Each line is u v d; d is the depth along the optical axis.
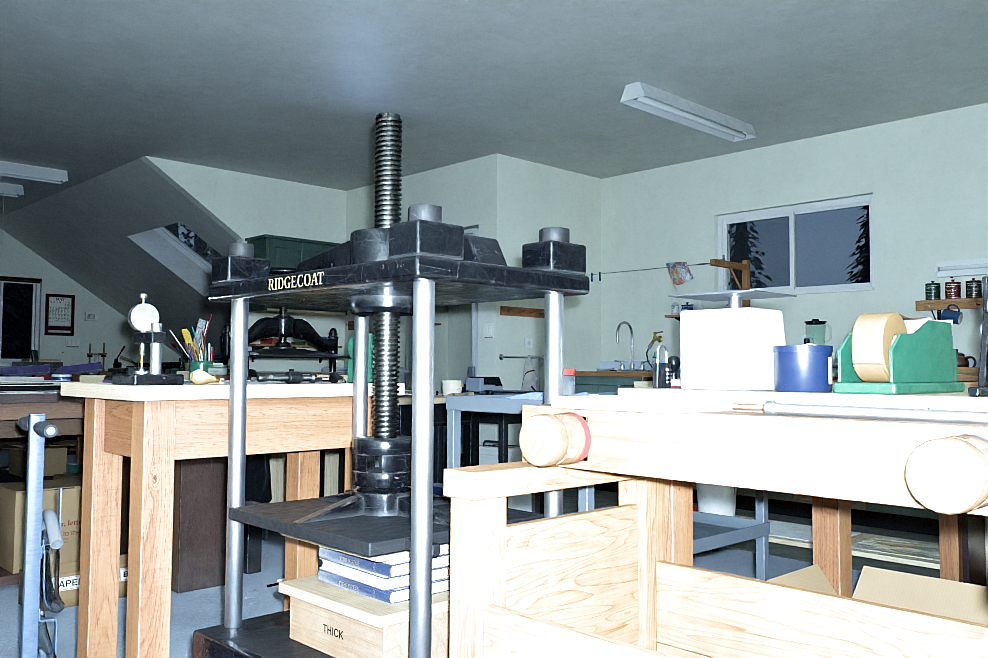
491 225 6.583
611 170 7.118
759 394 1.493
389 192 1.642
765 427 1.066
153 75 4.867
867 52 4.456
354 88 5.068
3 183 7.747
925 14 3.981
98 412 1.947
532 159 6.759
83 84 5.032
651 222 7.040
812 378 1.459
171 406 1.783
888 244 5.673
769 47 4.392
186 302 9.320
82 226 8.677
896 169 5.655
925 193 5.519
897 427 0.953
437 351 8.710
